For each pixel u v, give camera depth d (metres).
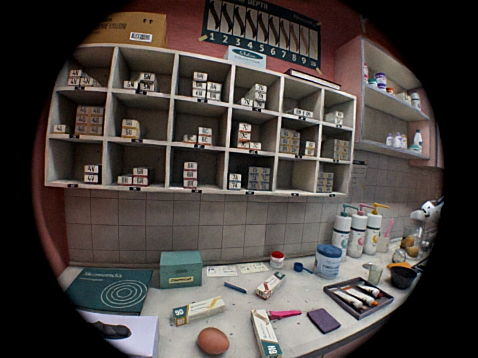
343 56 0.850
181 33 0.689
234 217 0.819
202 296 0.589
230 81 0.600
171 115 0.554
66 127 0.480
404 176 1.158
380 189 1.085
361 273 0.770
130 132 0.528
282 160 0.865
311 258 0.916
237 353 0.387
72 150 0.600
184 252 0.700
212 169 0.774
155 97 0.545
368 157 1.026
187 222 0.761
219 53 0.742
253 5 0.758
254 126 0.810
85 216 0.644
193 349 0.387
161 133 0.704
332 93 0.735
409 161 1.159
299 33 0.837
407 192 1.187
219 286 0.652
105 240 0.673
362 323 0.470
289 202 0.893
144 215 0.710
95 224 0.658
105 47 0.480
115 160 0.589
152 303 0.525
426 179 1.273
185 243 0.766
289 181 0.886
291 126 0.804
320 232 0.968
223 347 0.369
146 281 0.590
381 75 0.837
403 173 1.151
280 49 0.816
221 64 0.595
